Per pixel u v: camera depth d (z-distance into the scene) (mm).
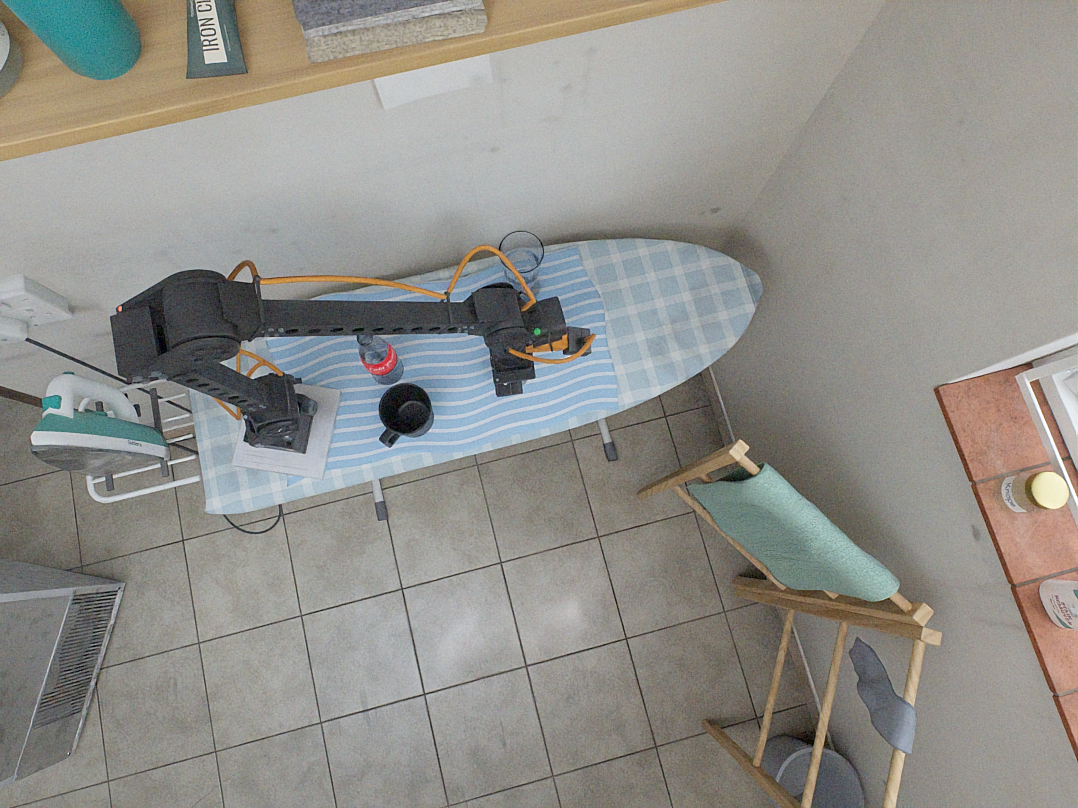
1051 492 940
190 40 590
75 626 1843
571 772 1959
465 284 1323
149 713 1983
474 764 1961
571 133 1099
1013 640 1050
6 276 1081
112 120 592
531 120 1037
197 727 1976
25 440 2143
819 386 1460
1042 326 851
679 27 921
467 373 1288
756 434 1886
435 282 1323
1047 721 1020
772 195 1455
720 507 1441
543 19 615
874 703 1148
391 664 2015
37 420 2156
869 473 1346
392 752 1966
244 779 1949
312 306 794
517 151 1109
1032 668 1023
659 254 1342
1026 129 803
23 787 1941
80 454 1056
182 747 1965
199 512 2101
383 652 2021
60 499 2106
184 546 2082
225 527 2093
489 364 1292
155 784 1945
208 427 1266
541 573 2070
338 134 954
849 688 1695
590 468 2136
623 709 1994
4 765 1673
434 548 2084
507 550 2084
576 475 2131
